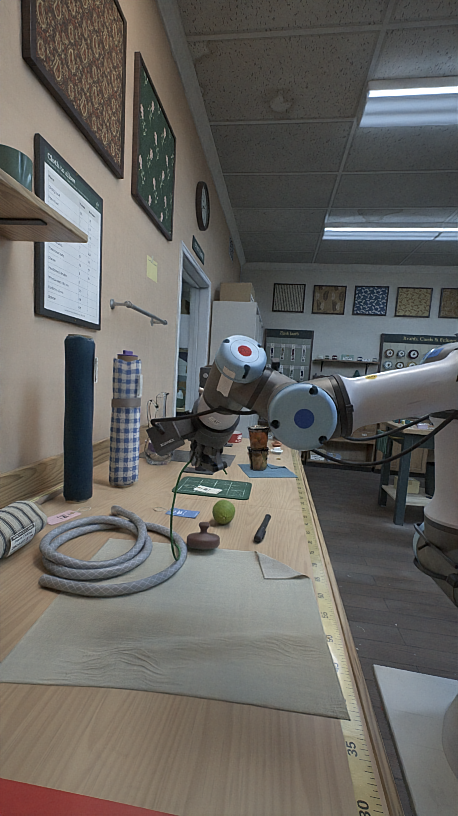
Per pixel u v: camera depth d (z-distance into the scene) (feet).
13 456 3.085
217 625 1.697
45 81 3.096
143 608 1.785
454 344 1.388
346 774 1.100
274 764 1.114
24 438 3.203
